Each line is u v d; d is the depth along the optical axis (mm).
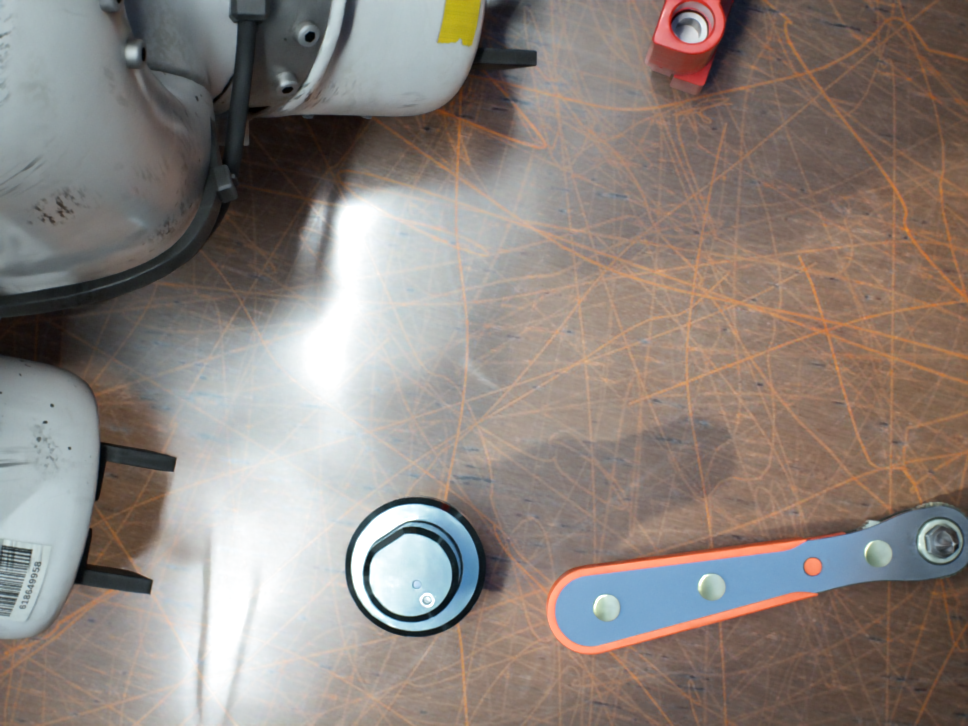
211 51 551
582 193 706
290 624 702
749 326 705
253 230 707
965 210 706
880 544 687
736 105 707
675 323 705
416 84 602
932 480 703
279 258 706
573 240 706
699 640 702
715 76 708
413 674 702
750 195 706
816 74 707
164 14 532
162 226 515
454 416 704
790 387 704
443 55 601
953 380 704
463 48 604
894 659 701
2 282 521
